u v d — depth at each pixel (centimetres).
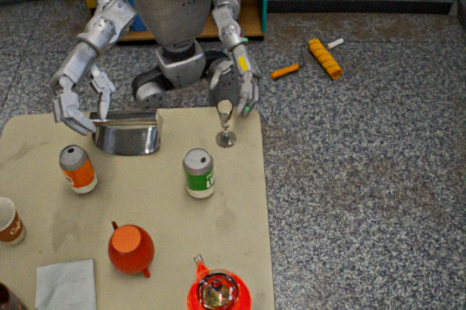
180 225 96.8
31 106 220.6
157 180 103.9
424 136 207.2
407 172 194.8
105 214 98.4
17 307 78.9
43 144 110.6
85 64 69.5
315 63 237.8
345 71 234.1
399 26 258.4
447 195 187.3
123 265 84.5
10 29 260.8
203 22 117.2
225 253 92.8
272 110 217.3
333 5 261.4
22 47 249.7
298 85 227.7
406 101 221.0
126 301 86.4
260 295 87.3
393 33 254.2
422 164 197.4
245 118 115.3
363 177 193.4
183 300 86.7
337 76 229.5
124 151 108.6
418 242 174.1
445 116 214.9
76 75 68.1
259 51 243.8
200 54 126.8
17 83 231.2
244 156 108.0
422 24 260.1
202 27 118.4
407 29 256.8
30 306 85.3
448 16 265.9
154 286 88.4
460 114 215.8
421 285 163.2
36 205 99.7
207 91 225.4
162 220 97.5
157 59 127.5
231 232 95.7
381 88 226.5
